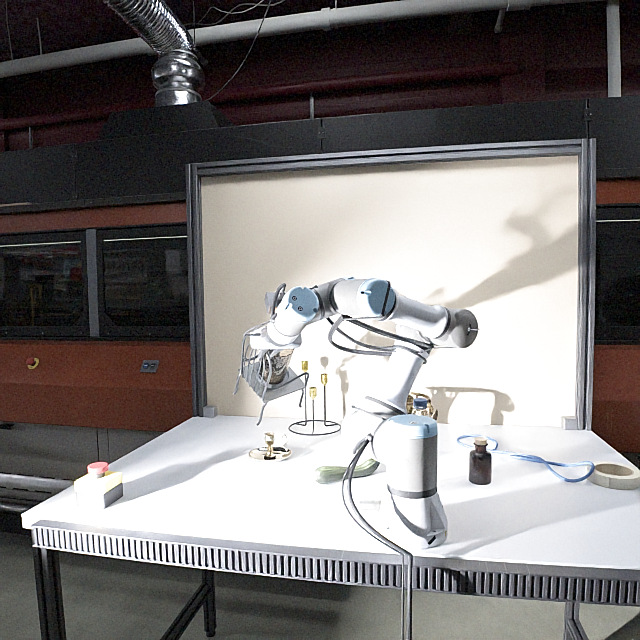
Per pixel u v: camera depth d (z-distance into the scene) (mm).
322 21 3444
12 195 2929
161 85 3066
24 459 2579
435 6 3282
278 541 837
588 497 983
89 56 3861
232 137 2612
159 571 2181
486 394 1544
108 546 869
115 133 2937
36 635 1738
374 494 1029
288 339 925
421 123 2405
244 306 1681
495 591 739
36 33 4359
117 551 868
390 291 793
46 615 967
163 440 1431
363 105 4555
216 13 4150
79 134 5197
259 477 1135
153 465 1219
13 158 2911
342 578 789
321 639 1733
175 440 1430
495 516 914
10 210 2420
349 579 787
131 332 2365
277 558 806
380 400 935
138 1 2666
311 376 1652
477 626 1780
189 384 2063
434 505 824
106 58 3870
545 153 1426
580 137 2258
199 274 1671
